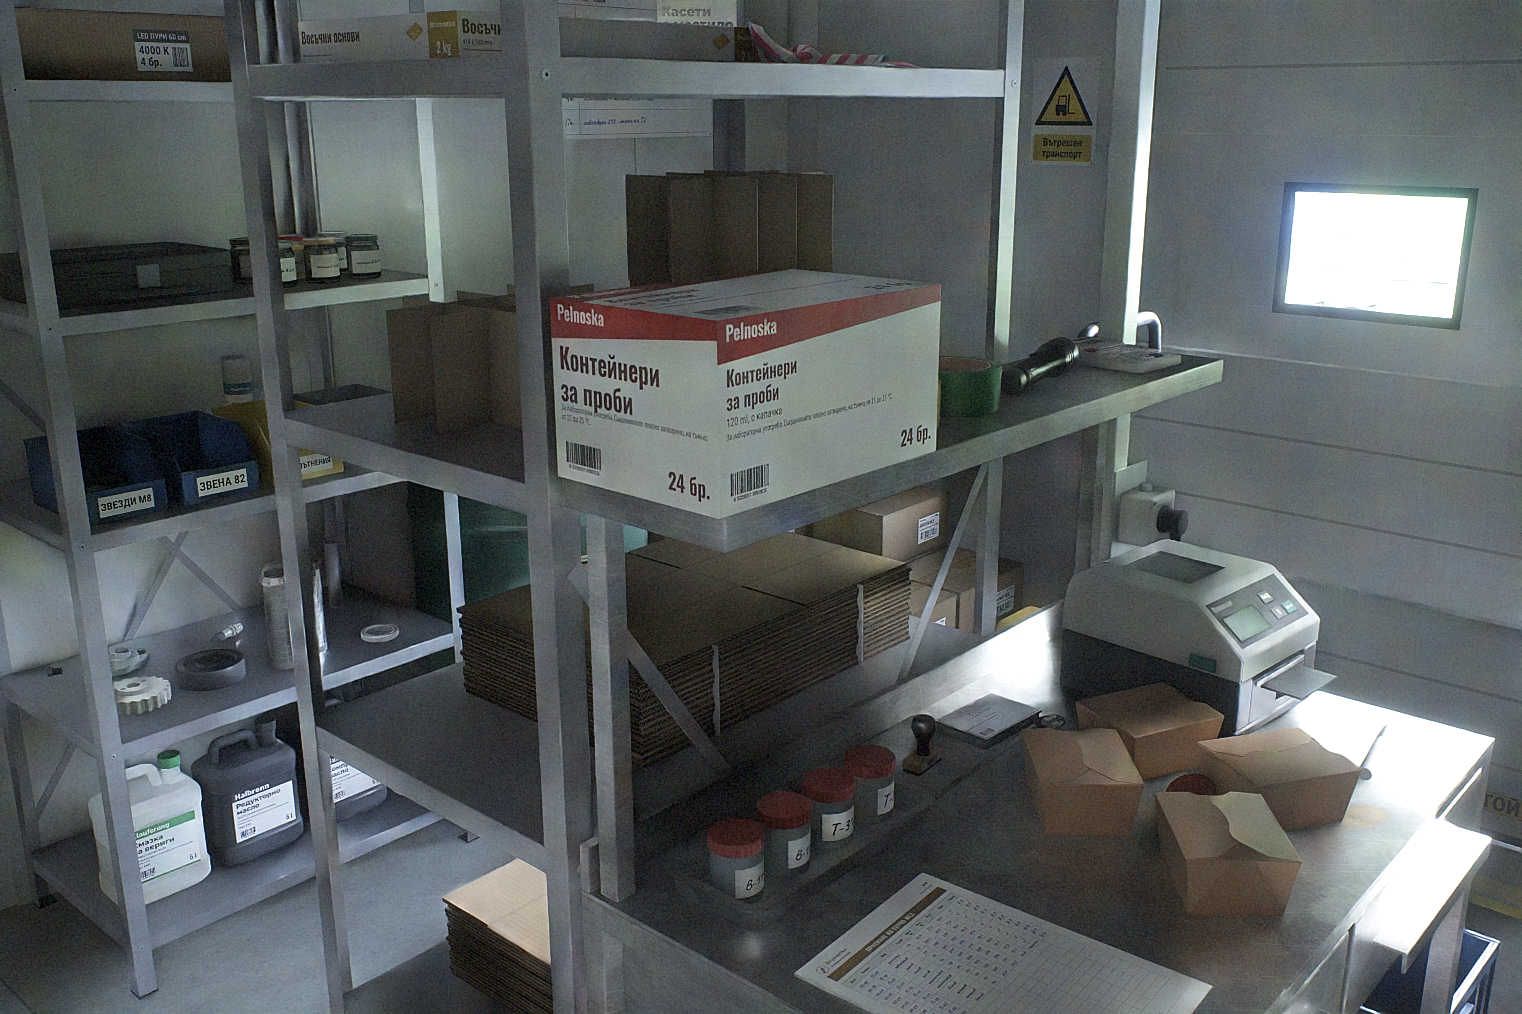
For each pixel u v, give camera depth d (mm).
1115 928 1277
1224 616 1638
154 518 2485
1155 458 3557
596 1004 1366
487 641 1694
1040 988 1186
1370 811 1487
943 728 1669
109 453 2660
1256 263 3309
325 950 1760
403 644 2960
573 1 3594
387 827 2999
